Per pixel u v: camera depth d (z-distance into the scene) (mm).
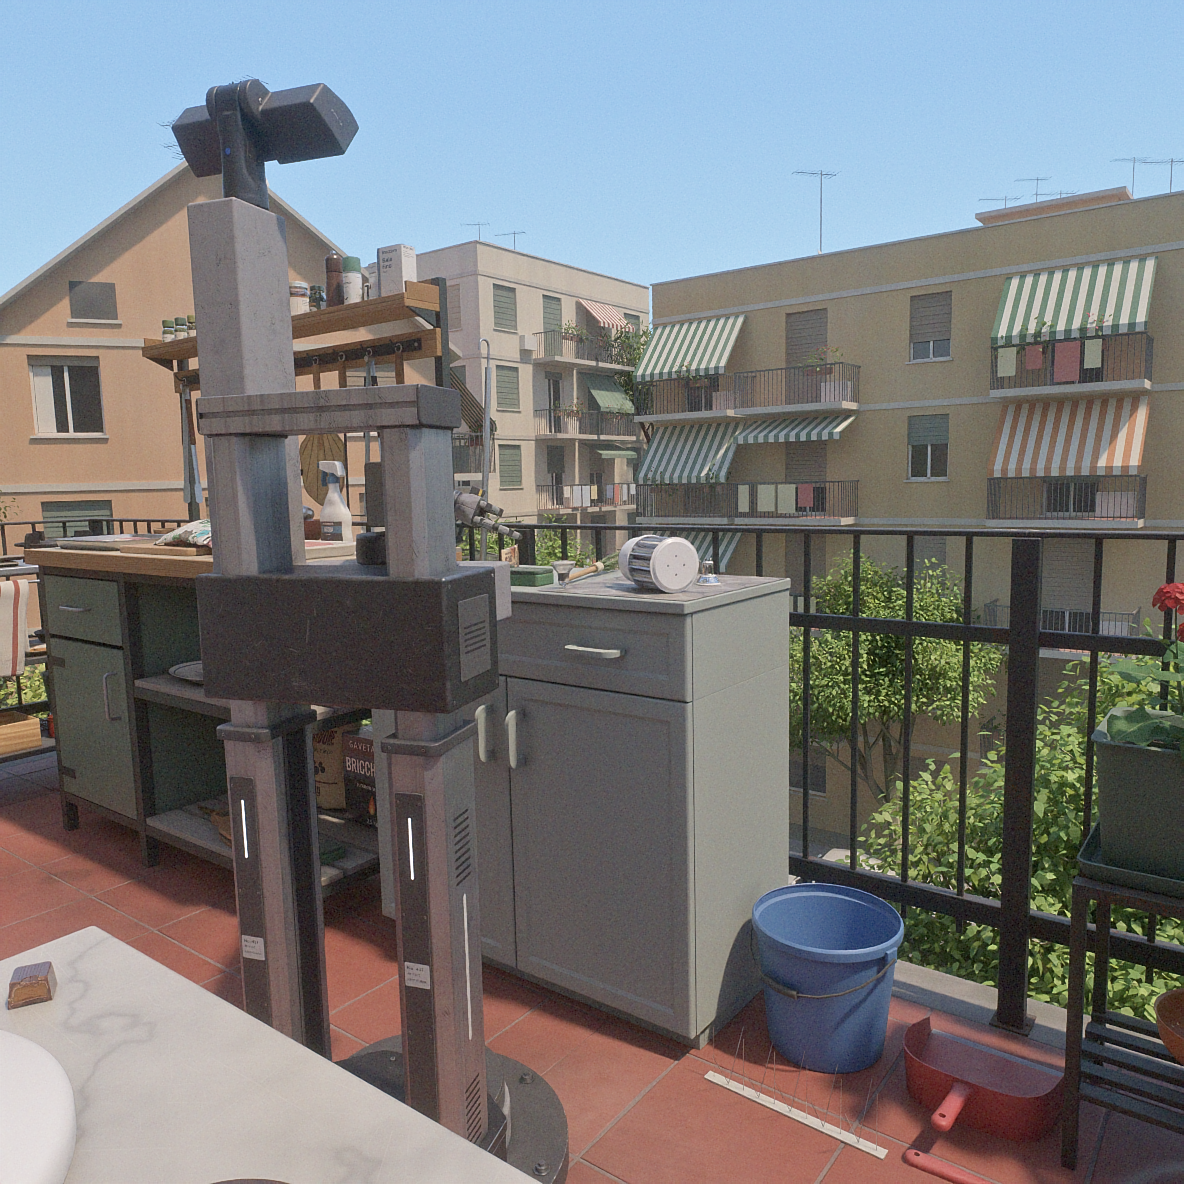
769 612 1840
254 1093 478
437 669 1132
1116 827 1360
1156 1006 1440
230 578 1216
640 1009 1746
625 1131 1524
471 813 1240
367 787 2487
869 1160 1447
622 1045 1755
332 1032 1820
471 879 1244
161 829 2566
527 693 1831
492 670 1249
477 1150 433
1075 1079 1398
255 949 1270
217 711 2314
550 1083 1650
